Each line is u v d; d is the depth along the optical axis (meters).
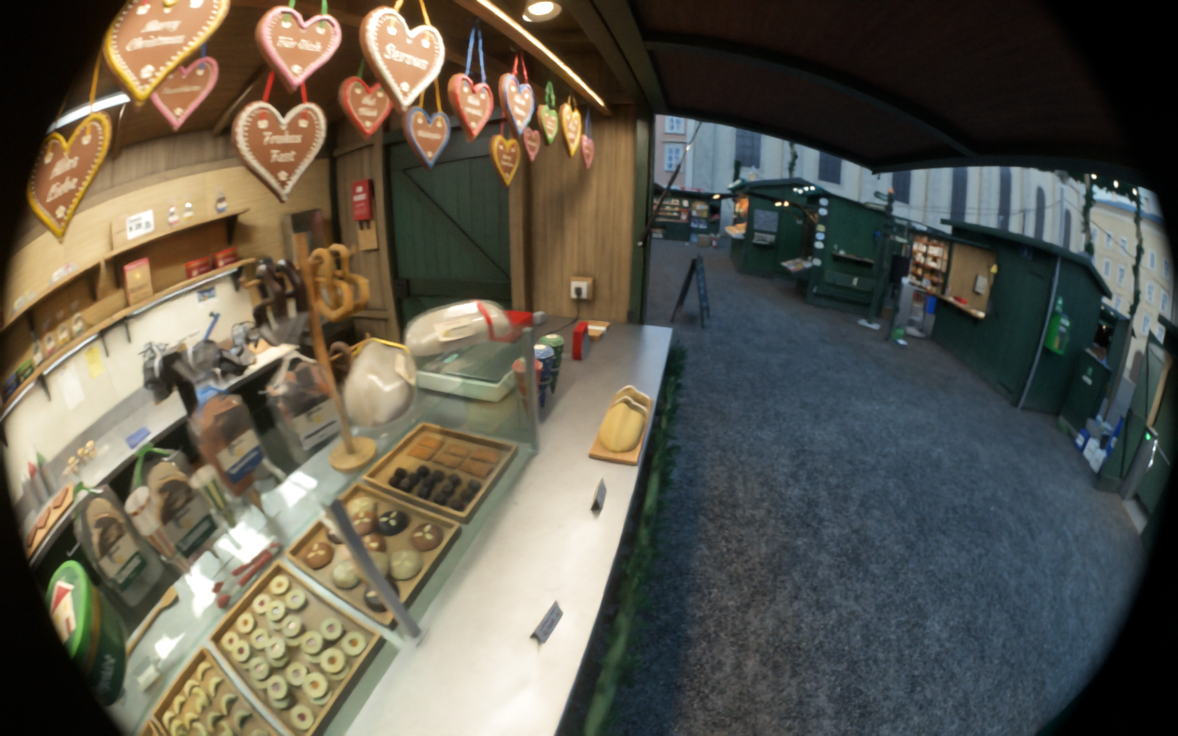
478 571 0.627
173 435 0.896
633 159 1.655
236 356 1.028
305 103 0.440
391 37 0.385
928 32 0.224
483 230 2.026
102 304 0.594
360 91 0.558
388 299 2.346
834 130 1.011
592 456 0.959
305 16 0.640
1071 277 1.654
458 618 0.527
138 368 0.896
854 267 5.810
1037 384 2.448
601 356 1.564
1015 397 2.688
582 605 0.574
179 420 0.921
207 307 1.353
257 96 1.022
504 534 0.718
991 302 3.240
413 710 0.353
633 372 1.431
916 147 0.765
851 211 5.395
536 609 0.562
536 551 0.683
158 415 0.899
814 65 0.572
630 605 0.642
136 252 0.770
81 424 0.460
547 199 1.856
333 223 2.222
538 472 0.904
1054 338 1.992
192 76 0.178
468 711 0.372
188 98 0.197
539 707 0.393
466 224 2.036
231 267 1.340
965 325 4.034
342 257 0.748
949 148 0.613
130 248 0.666
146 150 0.602
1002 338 3.050
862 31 0.344
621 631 0.605
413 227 2.134
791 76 0.700
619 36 0.652
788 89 0.801
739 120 1.302
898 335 4.732
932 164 0.757
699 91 1.067
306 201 1.933
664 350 1.640
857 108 0.721
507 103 0.794
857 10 0.288
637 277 1.859
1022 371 2.569
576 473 0.905
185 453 0.960
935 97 0.413
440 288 2.244
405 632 0.479
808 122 1.041
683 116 1.380
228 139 1.158
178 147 0.825
